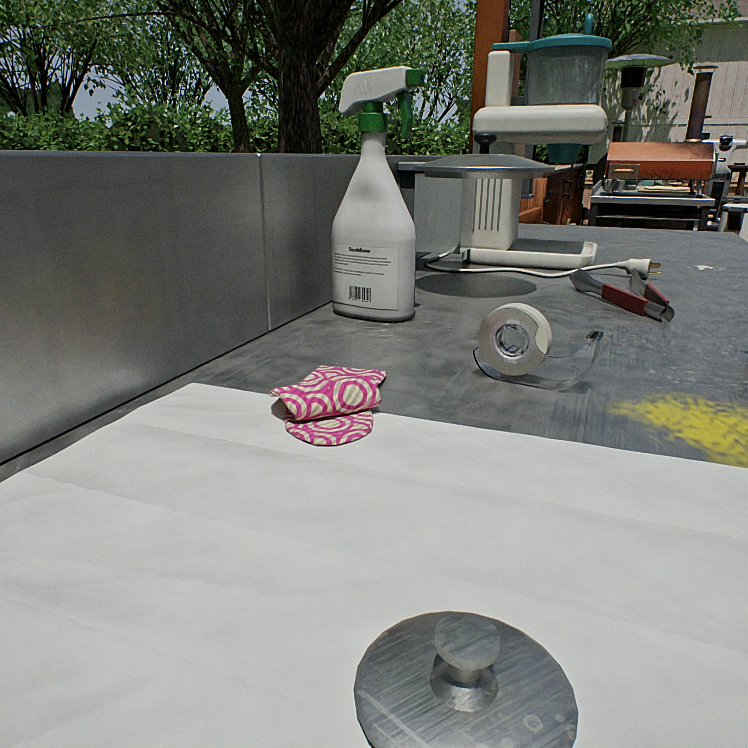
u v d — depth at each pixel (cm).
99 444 39.9
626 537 30.3
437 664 21.8
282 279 67.1
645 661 23.0
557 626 24.6
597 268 99.8
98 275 42.7
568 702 20.5
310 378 51.4
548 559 28.8
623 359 57.9
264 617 25.1
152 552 29.2
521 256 104.8
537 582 27.2
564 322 70.8
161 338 49.8
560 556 29.0
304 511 32.7
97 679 22.0
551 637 24.0
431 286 90.0
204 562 28.5
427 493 34.2
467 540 30.2
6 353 36.8
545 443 40.6
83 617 24.8
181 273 51.0
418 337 64.6
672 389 50.5
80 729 20.2
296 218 68.3
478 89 201.5
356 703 20.7
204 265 53.8
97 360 43.7
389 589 26.8
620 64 706.8
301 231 69.8
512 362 51.2
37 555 29.0
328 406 42.5
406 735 19.3
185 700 21.2
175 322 51.1
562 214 509.1
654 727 20.3
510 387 50.7
